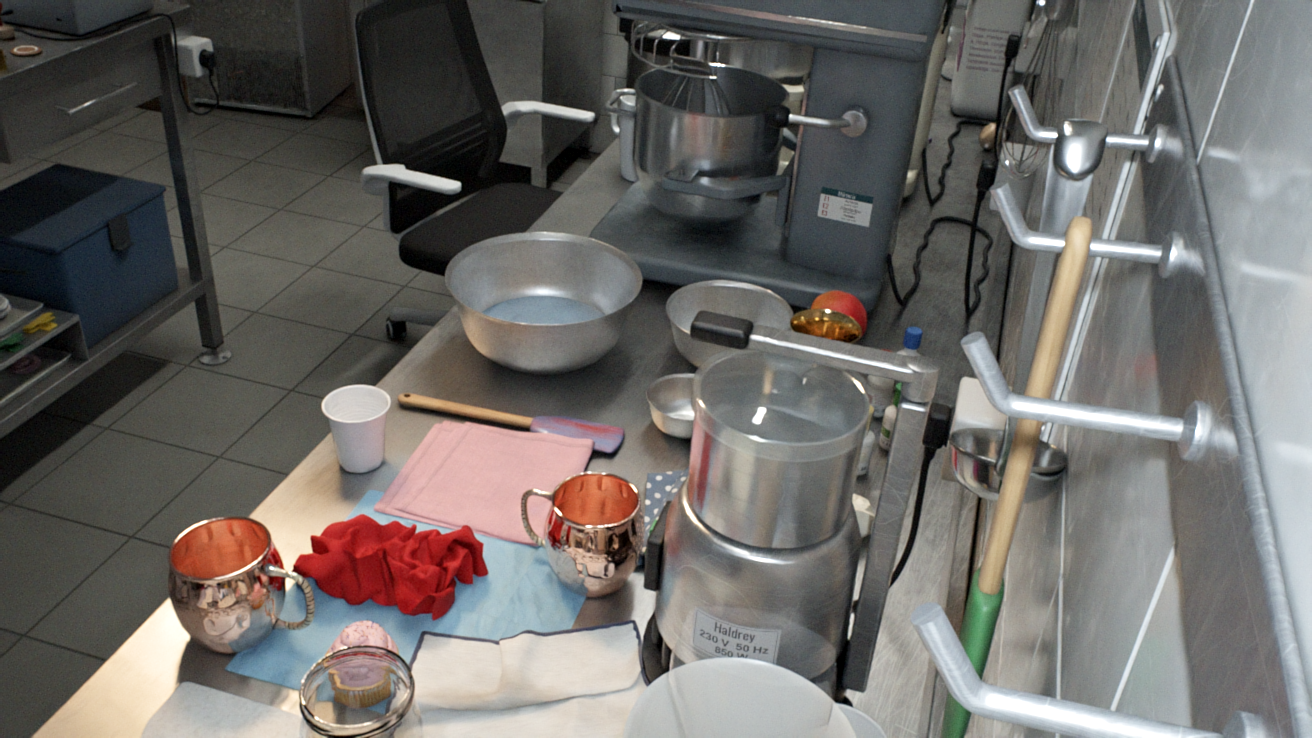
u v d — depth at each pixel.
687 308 1.520
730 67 1.708
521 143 3.832
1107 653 0.380
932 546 1.221
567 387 1.428
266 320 3.243
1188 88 0.469
